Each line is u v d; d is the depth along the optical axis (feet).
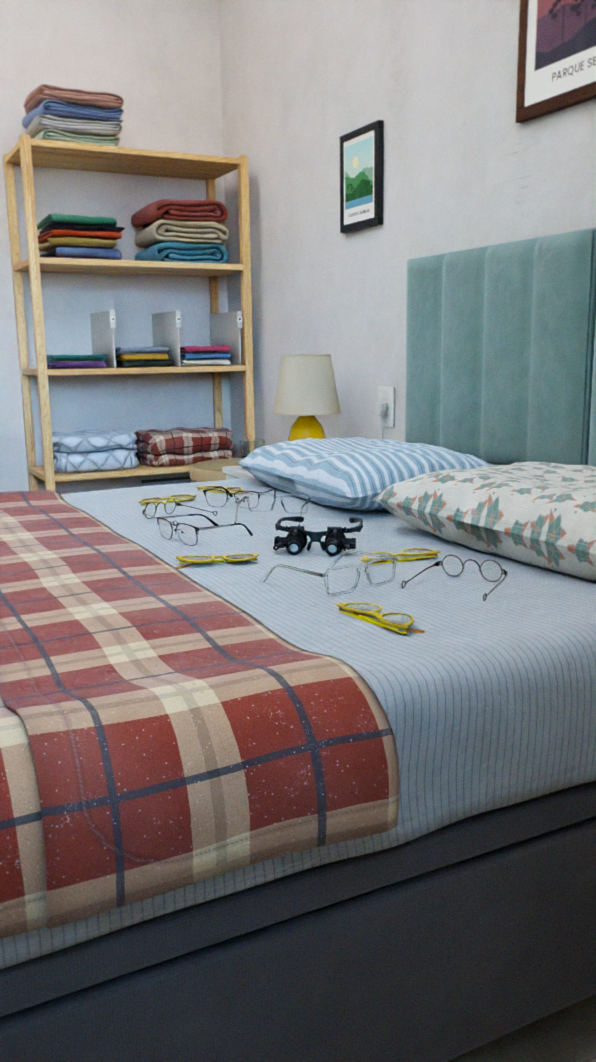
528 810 3.323
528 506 4.311
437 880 3.176
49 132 9.655
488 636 3.308
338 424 9.577
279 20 9.819
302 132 9.619
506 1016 3.457
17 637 3.345
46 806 2.269
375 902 3.059
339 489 5.684
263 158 10.512
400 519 5.706
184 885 2.436
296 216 9.935
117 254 10.157
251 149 10.773
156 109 11.044
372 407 8.928
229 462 10.670
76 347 11.095
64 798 2.293
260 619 3.633
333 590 4.053
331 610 3.744
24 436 10.993
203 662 3.051
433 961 3.227
